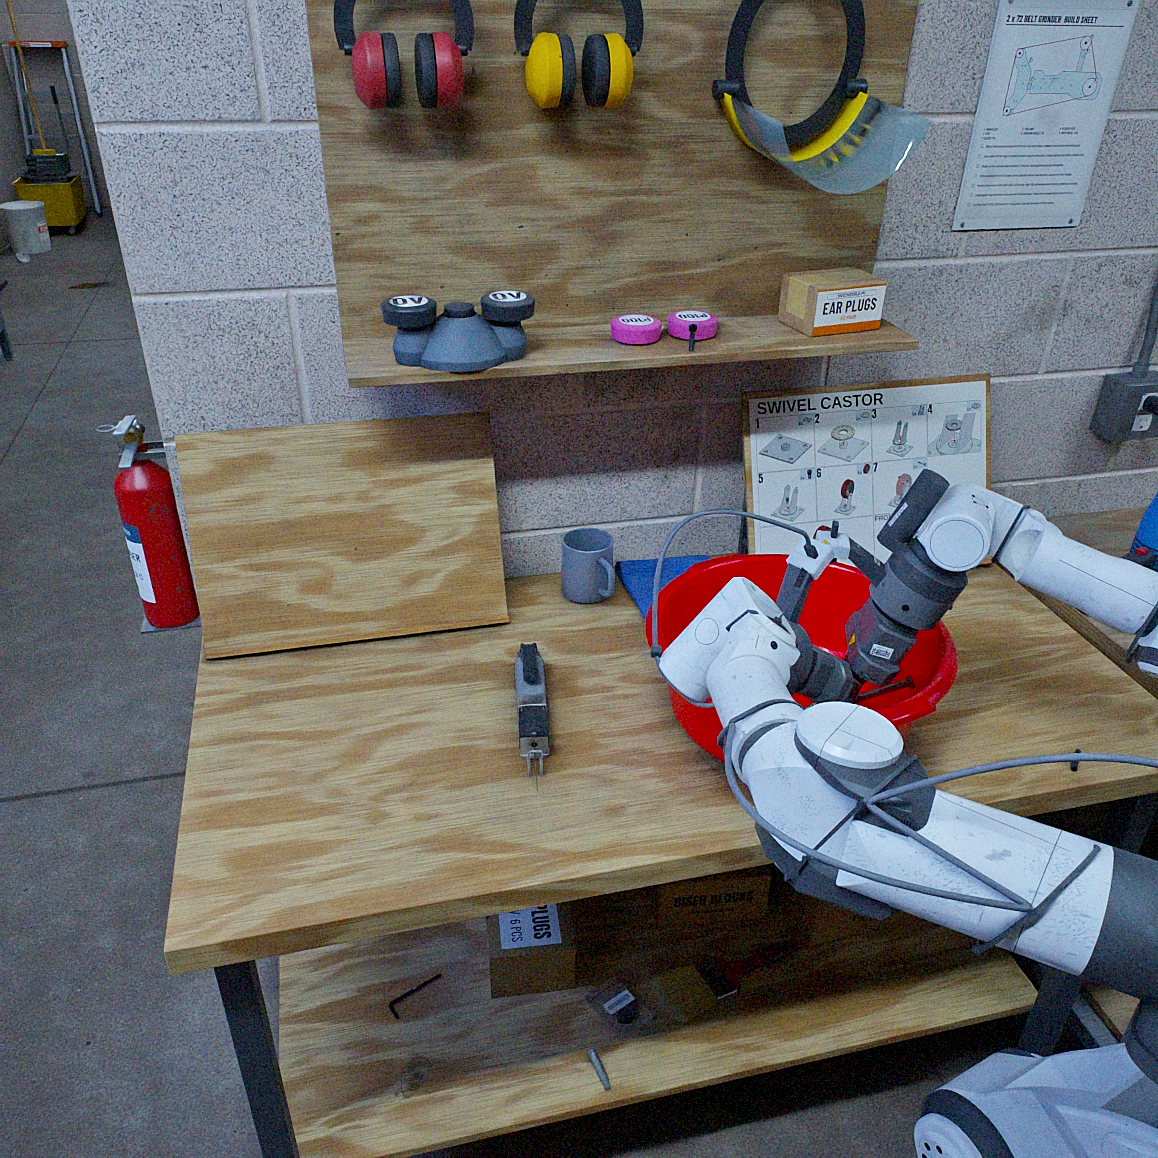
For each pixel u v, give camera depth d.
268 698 1.374
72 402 4.676
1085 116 1.502
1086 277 1.650
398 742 1.301
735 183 1.416
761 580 1.462
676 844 1.158
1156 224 1.631
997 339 1.668
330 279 1.360
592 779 1.248
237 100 1.227
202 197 1.272
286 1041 1.596
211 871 1.111
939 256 1.565
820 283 1.420
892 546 1.145
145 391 4.814
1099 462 1.859
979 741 1.325
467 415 1.480
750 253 1.474
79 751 2.618
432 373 1.285
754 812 0.659
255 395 1.415
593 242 1.409
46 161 7.397
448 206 1.337
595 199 1.379
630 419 1.577
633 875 1.136
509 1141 1.769
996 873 0.668
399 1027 1.620
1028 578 1.088
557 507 1.626
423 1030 1.616
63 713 2.749
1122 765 1.290
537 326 1.451
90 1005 1.984
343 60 1.222
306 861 1.126
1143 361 1.732
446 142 1.297
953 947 1.774
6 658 2.960
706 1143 1.773
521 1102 1.517
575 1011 1.651
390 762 1.268
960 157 1.491
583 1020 1.637
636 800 1.218
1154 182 1.591
